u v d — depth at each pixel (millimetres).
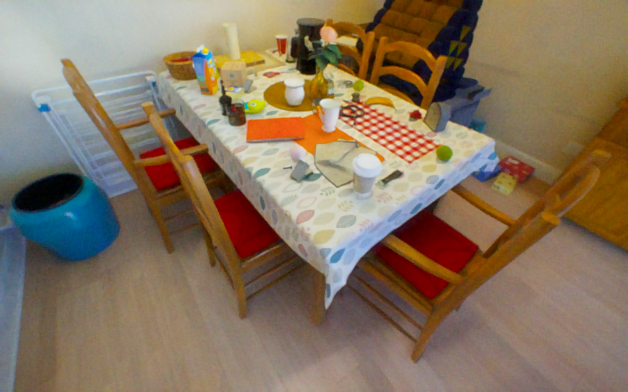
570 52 1823
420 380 1217
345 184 986
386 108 1393
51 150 1652
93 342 1310
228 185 1578
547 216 597
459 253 1136
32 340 1319
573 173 816
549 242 1760
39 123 1552
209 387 1188
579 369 1270
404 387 1198
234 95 1386
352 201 928
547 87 1976
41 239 1419
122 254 1650
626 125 1456
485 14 2118
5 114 1461
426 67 1584
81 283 1517
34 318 1389
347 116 1312
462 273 1111
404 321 1397
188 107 1425
